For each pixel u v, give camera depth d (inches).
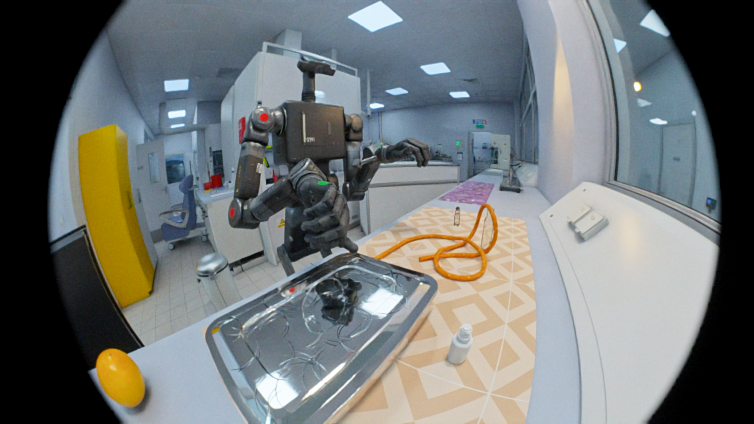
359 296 9.92
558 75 22.66
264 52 54.30
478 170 390.76
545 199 39.88
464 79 171.38
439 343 8.84
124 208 32.40
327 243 10.87
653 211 5.49
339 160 114.59
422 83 195.33
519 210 31.62
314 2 57.30
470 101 253.15
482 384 5.99
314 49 107.24
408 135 333.46
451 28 84.03
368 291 10.34
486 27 75.08
